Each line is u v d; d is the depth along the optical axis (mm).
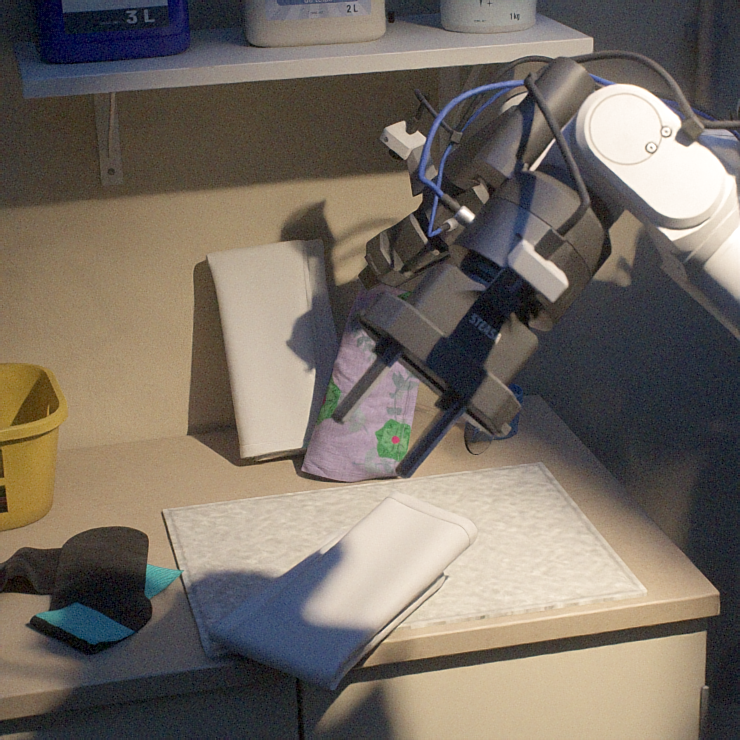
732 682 2297
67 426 1969
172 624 1575
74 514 1804
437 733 1593
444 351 1126
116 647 1538
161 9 1681
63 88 1623
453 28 1779
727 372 2140
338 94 1911
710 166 1129
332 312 1995
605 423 2125
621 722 1635
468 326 1133
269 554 1693
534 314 1150
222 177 1913
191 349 1972
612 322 2081
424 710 1581
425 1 1899
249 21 1725
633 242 2052
